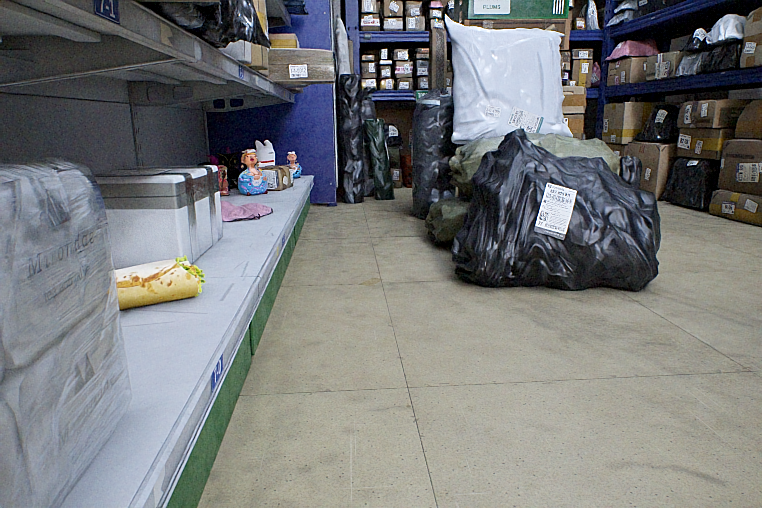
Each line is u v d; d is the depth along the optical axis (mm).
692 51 2626
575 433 757
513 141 1503
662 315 1203
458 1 2548
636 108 3125
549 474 670
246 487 655
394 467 689
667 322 1161
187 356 623
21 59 1113
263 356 1022
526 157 1436
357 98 2905
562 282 1371
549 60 2147
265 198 1924
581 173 1423
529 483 654
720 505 613
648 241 1340
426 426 780
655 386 886
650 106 3124
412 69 3451
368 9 3304
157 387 550
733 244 1859
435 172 2345
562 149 1872
